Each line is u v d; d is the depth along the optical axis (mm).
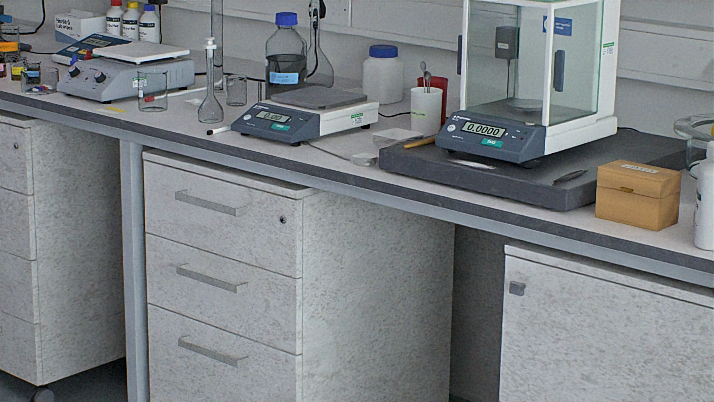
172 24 4290
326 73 3915
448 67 3633
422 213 2830
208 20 4183
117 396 4037
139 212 3451
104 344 4023
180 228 3345
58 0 4632
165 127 3268
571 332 2662
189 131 3233
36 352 3846
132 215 3436
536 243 2661
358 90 3703
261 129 3140
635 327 2566
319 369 3236
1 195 3807
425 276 3473
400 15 3627
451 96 3645
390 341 3416
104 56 3906
